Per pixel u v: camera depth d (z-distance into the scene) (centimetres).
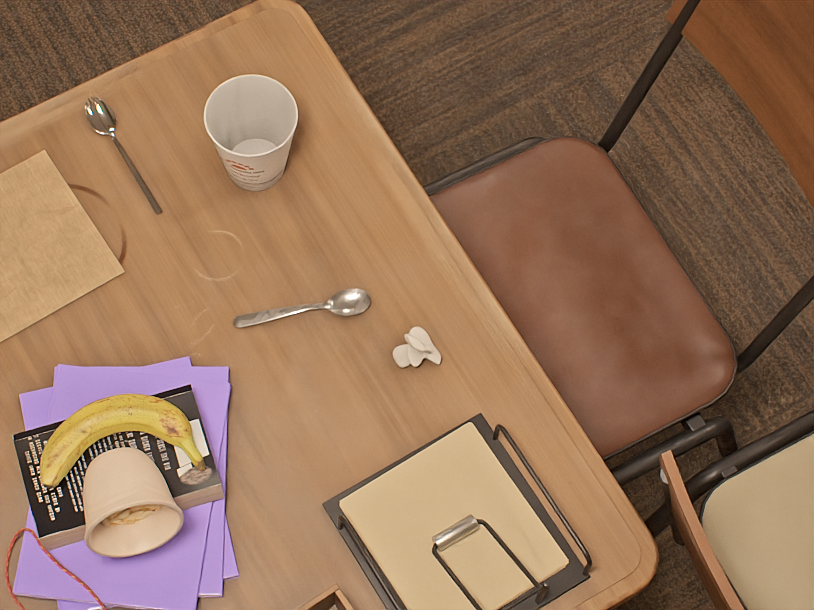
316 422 168.1
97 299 172.4
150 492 149.4
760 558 193.4
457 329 172.4
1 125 179.7
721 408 249.7
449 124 266.4
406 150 264.4
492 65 270.7
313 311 172.6
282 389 169.3
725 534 194.8
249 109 175.0
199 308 172.4
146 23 271.6
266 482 165.6
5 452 165.9
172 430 157.4
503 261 205.3
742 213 262.0
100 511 148.3
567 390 199.7
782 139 189.2
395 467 164.7
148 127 180.1
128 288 173.0
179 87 182.0
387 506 163.2
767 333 200.0
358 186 178.2
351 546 162.8
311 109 181.5
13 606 160.2
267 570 162.3
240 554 162.8
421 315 172.8
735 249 259.6
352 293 172.9
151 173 178.0
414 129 265.8
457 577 157.8
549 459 167.4
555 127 266.7
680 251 259.2
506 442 167.9
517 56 271.4
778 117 188.6
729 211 262.1
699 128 267.5
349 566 162.7
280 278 173.9
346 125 180.9
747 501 196.2
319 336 171.6
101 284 172.8
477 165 216.4
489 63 270.8
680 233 260.4
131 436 159.3
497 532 162.6
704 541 153.4
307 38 184.9
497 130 266.2
